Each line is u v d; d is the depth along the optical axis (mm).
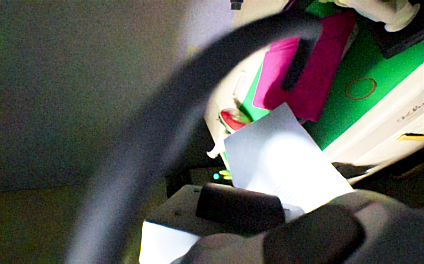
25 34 480
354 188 509
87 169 956
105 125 780
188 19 574
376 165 364
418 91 162
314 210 52
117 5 494
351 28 207
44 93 605
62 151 813
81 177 989
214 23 608
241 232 100
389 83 178
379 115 186
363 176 415
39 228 786
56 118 685
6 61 510
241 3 467
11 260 681
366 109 196
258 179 253
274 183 269
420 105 189
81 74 597
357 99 202
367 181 482
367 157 292
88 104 684
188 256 58
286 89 63
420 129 271
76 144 808
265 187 254
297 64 54
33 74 554
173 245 97
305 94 256
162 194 1105
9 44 485
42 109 643
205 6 562
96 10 488
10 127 656
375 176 459
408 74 165
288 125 279
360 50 202
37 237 759
